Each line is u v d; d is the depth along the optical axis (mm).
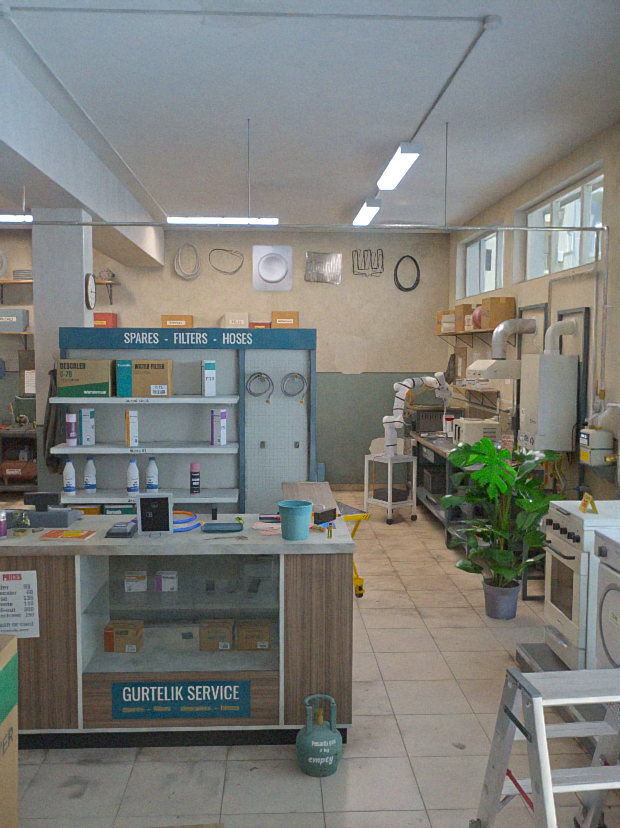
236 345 5194
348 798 3148
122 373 4957
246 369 5272
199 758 3452
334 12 3470
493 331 7195
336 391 10000
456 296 9623
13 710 2579
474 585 6029
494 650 4716
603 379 5183
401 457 8208
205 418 5286
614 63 4068
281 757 3464
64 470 5031
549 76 4263
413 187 7155
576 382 5627
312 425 5284
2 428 9237
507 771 2625
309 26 3620
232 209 8302
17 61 4074
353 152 5907
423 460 9160
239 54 3965
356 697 4068
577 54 3947
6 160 4343
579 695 2381
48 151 4727
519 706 2494
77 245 5813
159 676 3492
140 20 3562
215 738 3557
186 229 9681
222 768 3371
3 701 2474
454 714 3881
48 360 5870
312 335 5211
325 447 10050
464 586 6002
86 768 3366
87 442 5106
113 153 5965
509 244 7407
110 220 6523
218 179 6854
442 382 8485
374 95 4591
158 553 3420
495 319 7171
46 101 4685
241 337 5191
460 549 7127
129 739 3539
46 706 3480
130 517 3977
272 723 3532
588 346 5550
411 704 3990
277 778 3294
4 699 2483
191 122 5148
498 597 5239
